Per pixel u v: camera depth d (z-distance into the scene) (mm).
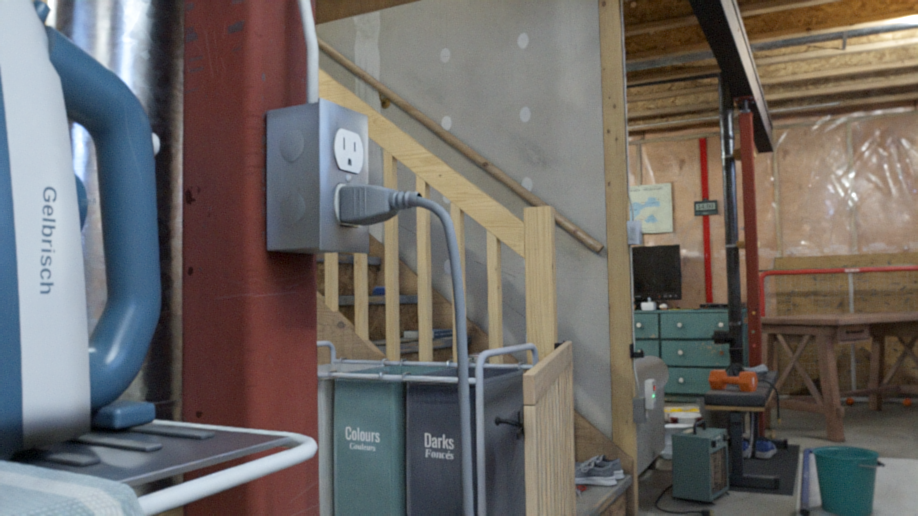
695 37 4406
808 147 6252
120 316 402
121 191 404
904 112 5922
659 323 6293
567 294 3186
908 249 5878
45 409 311
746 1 3816
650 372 3560
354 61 3752
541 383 1367
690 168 6697
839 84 5340
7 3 335
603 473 2821
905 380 5830
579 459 3092
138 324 405
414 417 1937
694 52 4431
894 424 4901
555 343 2197
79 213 368
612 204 3112
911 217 5877
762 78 5134
